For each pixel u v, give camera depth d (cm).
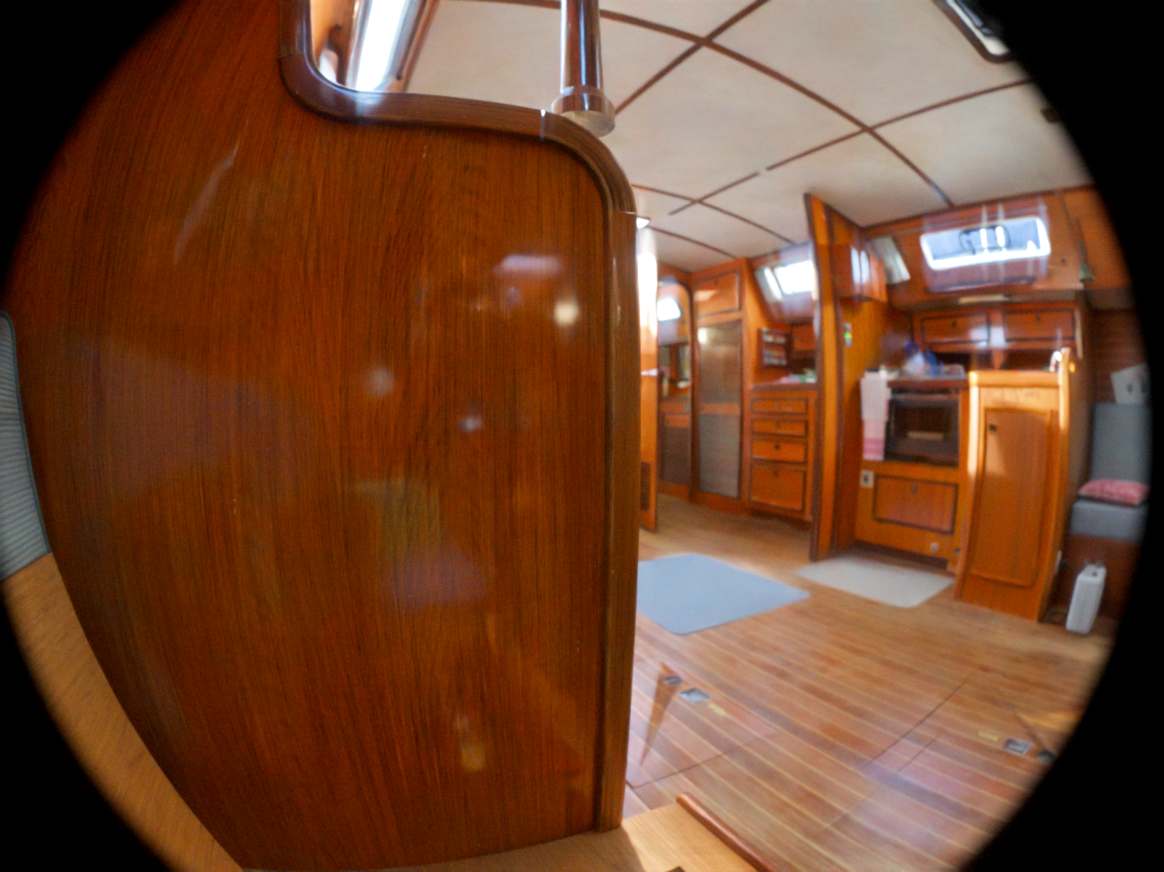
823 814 74.1
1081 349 152.8
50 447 25.5
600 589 45.3
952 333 256.2
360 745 37.1
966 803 60.7
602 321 44.0
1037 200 151.3
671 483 465.7
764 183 242.9
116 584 28.4
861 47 113.2
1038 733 70.5
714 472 398.2
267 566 34.1
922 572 211.6
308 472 35.3
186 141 28.6
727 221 303.6
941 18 81.9
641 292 334.9
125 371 28.6
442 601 39.8
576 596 44.4
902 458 263.8
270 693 34.0
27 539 20.5
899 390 240.9
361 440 36.8
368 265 36.2
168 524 30.7
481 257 39.6
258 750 33.2
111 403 28.2
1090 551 120.5
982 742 78.5
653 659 156.8
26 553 19.9
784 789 85.3
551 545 43.2
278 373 34.0
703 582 230.0
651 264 319.6
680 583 230.2
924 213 219.1
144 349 29.3
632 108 181.2
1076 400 132.8
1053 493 128.6
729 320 373.8
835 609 183.9
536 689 43.3
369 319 36.5
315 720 35.5
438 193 37.9
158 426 30.2
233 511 33.0
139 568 29.5
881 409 240.6
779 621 179.2
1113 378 156.4
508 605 42.0
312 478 35.4
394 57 112.1
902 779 77.2
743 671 143.5
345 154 34.5
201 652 31.6
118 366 28.3
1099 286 139.0
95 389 27.5
